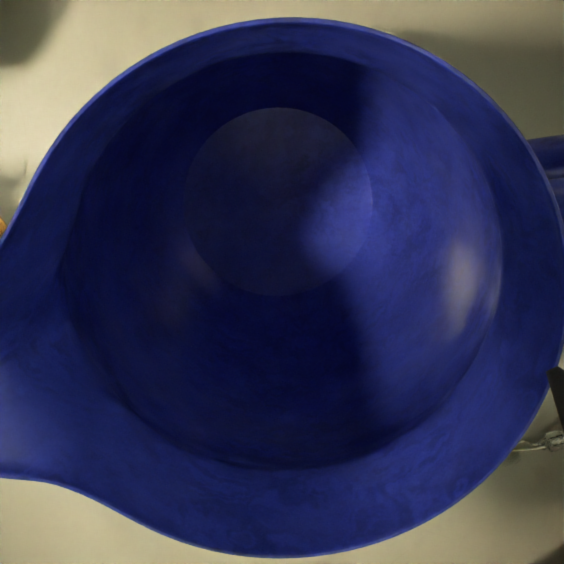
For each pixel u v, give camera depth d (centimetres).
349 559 28.0
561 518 27.3
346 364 22.6
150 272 23.4
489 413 14.7
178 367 21.7
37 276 14.7
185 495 15.2
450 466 14.8
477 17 23.5
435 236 22.1
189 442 17.9
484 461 14.2
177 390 20.7
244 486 16.0
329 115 23.9
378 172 24.1
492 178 14.6
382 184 24.1
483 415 14.9
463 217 20.4
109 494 14.2
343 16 23.7
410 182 22.9
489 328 15.9
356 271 24.8
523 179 13.4
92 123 13.3
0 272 13.5
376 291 24.0
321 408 21.1
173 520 14.6
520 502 27.2
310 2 23.6
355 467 16.3
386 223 24.3
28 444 14.3
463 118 13.9
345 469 16.4
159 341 22.0
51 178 13.3
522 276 14.5
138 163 22.4
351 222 24.8
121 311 21.2
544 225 13.4
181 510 14.9
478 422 14.9
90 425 15.1
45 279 15.2
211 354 23.1
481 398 15.2
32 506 28.1
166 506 14.8
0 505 28.1
